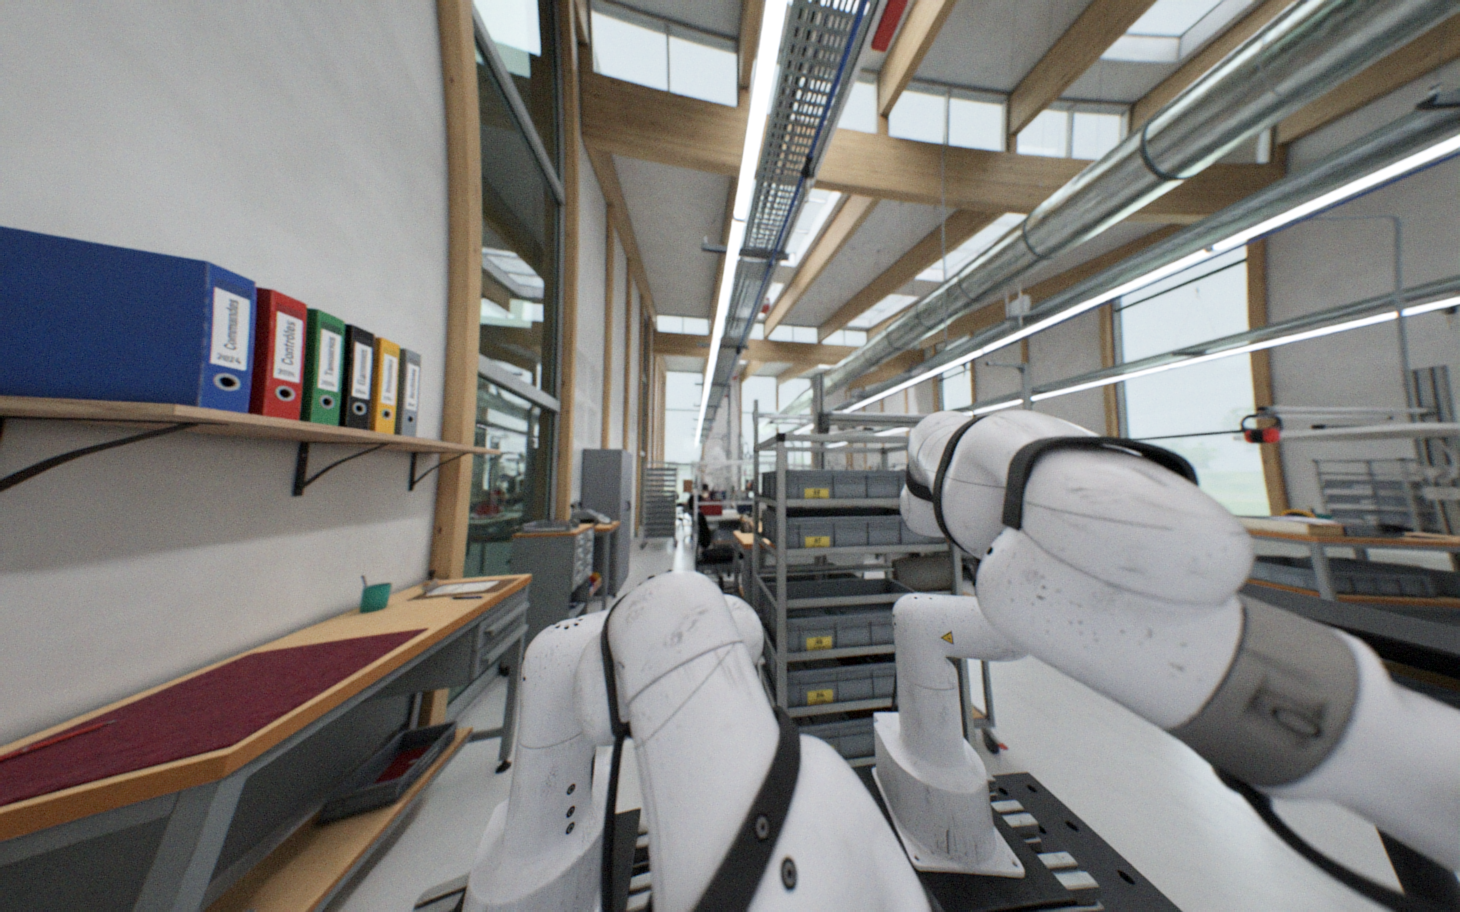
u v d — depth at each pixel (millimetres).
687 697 197
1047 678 2663
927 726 492
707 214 6838
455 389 2013
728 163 4827
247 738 836
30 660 965
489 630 1568
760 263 3012
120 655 1057
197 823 800
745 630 337
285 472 1310
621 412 6964
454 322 2040
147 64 1135
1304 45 2523
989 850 466
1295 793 165
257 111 1318
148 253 886
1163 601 174
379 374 1254
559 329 3751
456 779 1834
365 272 1587
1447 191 5480
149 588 1079
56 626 982
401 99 1849
